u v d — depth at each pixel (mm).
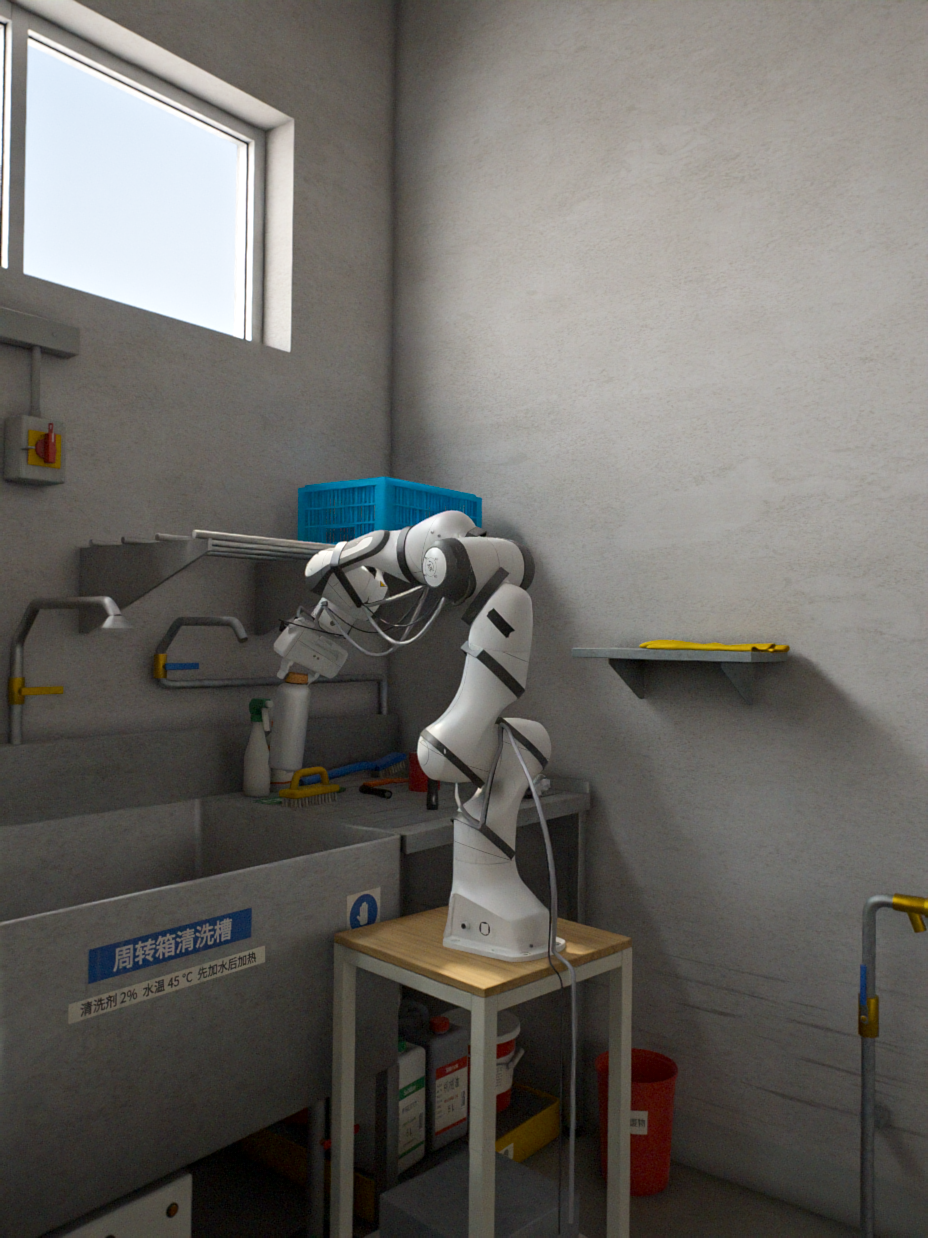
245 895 1689
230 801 2363
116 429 2303
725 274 2366
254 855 2274
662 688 2448
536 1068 2655
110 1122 1493
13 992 1377
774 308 2291
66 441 2208
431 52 2950
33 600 2036
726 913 2335
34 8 2248
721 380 2367
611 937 1807
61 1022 1432
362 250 2927
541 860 2658
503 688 1735
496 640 1719
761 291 2310
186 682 2407
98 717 2269
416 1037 2299
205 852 2384
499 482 2767
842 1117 2164
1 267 2094
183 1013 1593
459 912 1756
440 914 1940
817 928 2204
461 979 1578
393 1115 1984
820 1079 2194
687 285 2426
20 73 2243
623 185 2541
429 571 1748
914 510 2096
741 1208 2209
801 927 2226
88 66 2399
